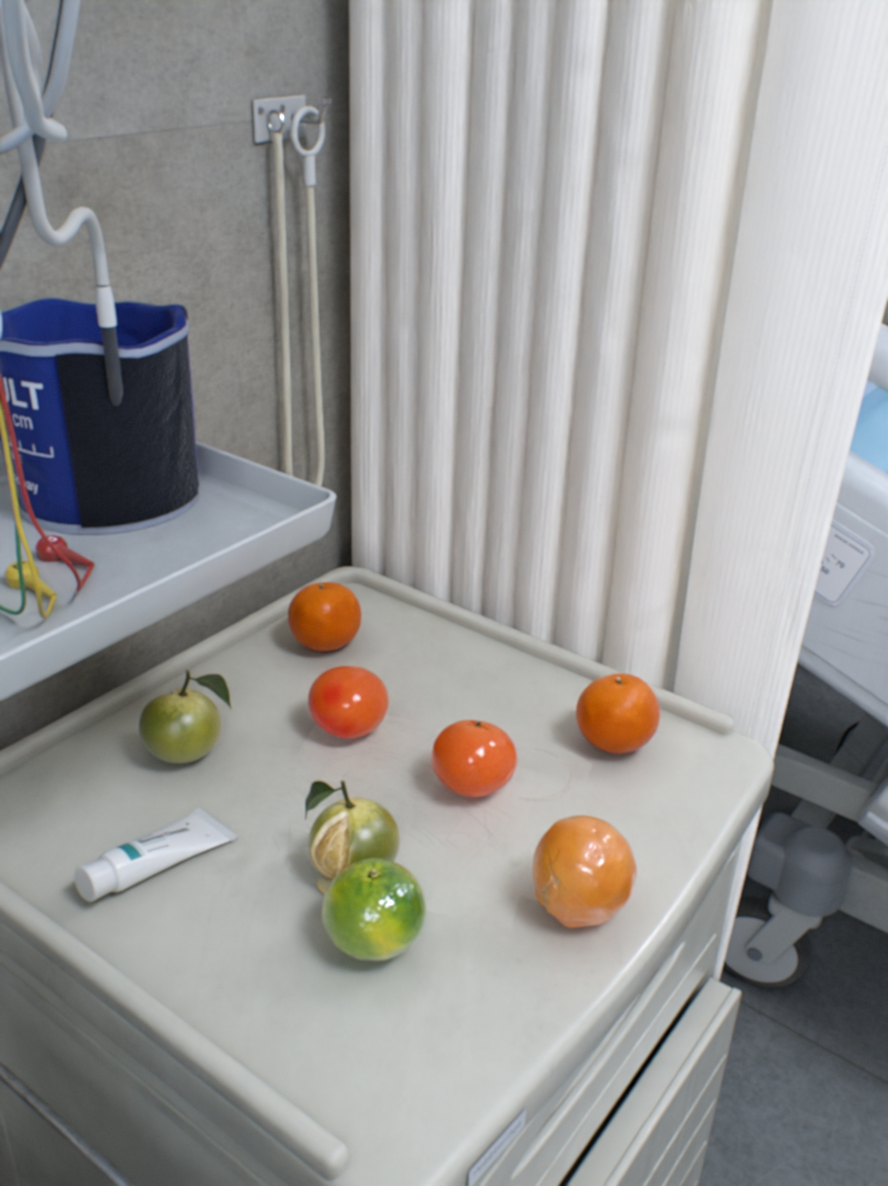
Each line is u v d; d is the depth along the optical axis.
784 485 0.872
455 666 0.992
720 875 0.900
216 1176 0.691
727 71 0.765
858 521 1.076
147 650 1.000
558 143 0.841
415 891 0.689
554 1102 0.728
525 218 0.887
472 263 0.935
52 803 0.819
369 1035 0.652
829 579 1.116
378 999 0.674
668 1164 0.962
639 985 0.718
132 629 0.628
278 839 0.792
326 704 0.863
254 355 0.988
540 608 1.033
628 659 1.002
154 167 0.842
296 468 1.083
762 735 0.980
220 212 0.906
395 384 1.031
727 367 0.865
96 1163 0.701
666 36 0.786
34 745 0.863
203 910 0.732
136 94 0.810
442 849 0.788
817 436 0.847
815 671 1.171
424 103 0.897
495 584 1.056
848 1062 1.554
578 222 0.862
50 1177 0.901
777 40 0.753
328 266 1.028
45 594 0.654
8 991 0.794
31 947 0.709
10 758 0.848
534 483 0.977
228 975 0.687
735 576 0.923
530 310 0.921
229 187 0.905
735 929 1.626
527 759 0.880
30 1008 0.780
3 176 0.749
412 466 1.066
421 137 0.914
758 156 0.789
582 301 0.898
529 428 0.962
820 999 1.645
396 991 0.680
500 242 0.918
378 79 0.919
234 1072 0.614
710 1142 1.442
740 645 0.949
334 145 0.985
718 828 0.816
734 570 0.921
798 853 1.504
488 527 1.042
